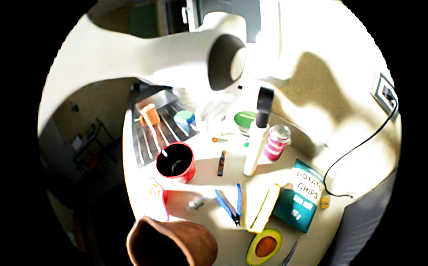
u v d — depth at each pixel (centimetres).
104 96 116.3
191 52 9.1
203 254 8.2
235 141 41.3
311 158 30.5
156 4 38.4
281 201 21.5
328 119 21.1
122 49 6.1
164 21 59.9
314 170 26.1
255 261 11.0
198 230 13.6
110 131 156.6
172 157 33.3
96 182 104.0
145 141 44.6
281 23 17.6
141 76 12.3
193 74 10.9
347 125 15.5
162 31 69.6
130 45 6.8
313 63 17.0
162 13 51.6
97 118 115.0
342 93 13.7
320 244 9.2
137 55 8.9
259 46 29.0
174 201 26.2
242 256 14.3
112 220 66.2
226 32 9.3
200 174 32.6
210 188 29.1
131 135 49.2
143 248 7.2
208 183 30.3
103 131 142.1
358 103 9.9
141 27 54.1
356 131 12.9
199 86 12.8
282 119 35.1
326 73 15.3
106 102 125.3
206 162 35.6
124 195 99.9
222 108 29.5
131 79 144.7
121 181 115.4
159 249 10.5
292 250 11.8
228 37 8.7
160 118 57.4
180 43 9.0
